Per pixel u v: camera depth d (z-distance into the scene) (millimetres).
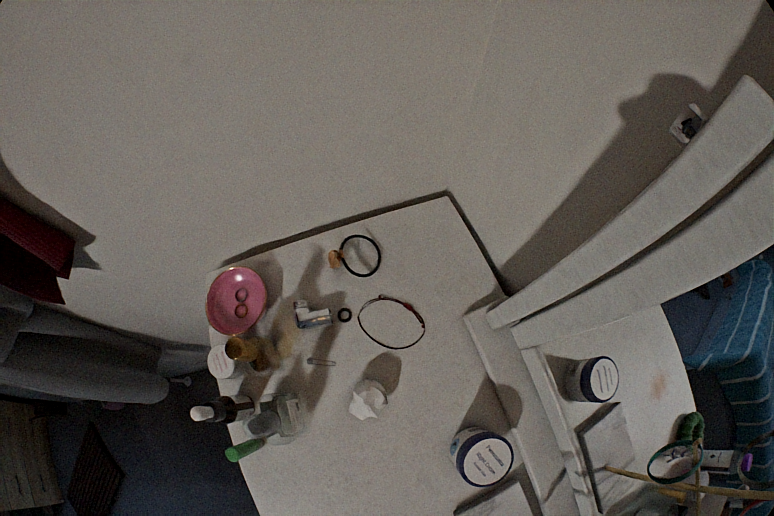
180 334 568
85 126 112
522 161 243
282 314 319
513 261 322
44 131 81
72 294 248
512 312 242
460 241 369
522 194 263
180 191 236
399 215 388
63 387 212
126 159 166
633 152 120
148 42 97
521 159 244
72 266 211
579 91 142
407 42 190
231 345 210
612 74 107
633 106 105
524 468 227
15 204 91
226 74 158
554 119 180
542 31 139
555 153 196
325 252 360
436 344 304
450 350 301
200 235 311
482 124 282
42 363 179
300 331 310
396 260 355
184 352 707
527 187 251
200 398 882
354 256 357
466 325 312
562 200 209
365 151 305
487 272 347
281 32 146
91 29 56
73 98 85
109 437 692
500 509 193
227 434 823
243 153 237
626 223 99
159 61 116
